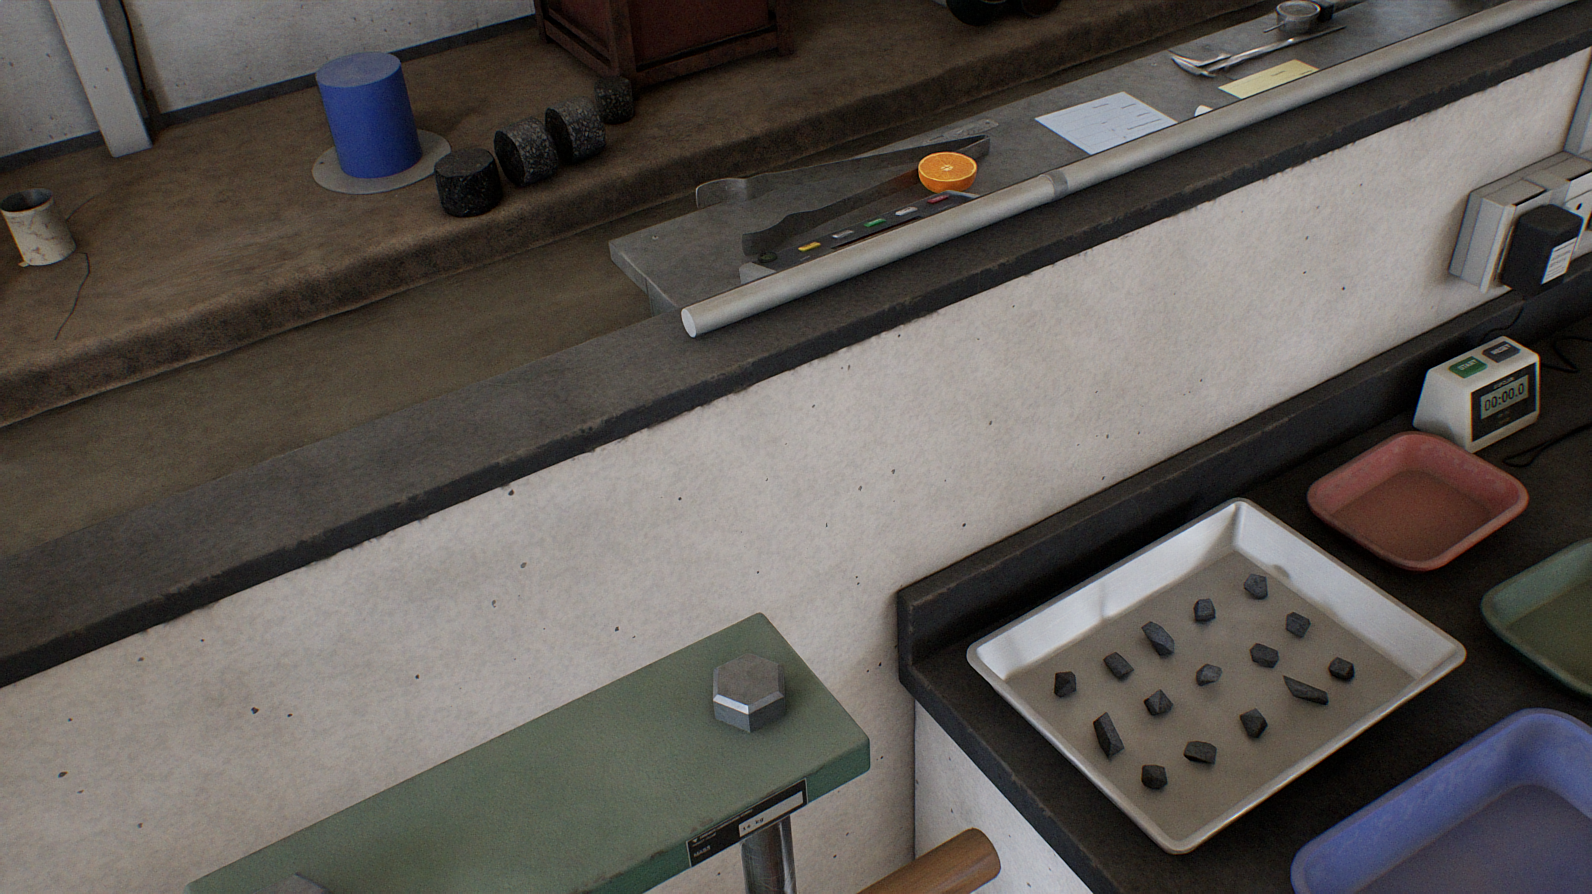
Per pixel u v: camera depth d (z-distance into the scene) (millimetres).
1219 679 1091
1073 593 1120
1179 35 4140
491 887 525
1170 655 1114
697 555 954
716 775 560
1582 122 1255
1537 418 1320
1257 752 1035
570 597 911
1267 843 975
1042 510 1143
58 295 3137
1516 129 1223
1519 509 1181
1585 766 976
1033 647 1112
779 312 921
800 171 1747
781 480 959
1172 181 1028
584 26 3940
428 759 920
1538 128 1242
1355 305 1234
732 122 3624
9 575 762
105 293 3131
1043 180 997
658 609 962
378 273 3227
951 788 1179
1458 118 1167
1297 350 1222
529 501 850
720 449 913
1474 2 2086
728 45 3829
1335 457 1293
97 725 770
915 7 4159
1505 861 951
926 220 961
